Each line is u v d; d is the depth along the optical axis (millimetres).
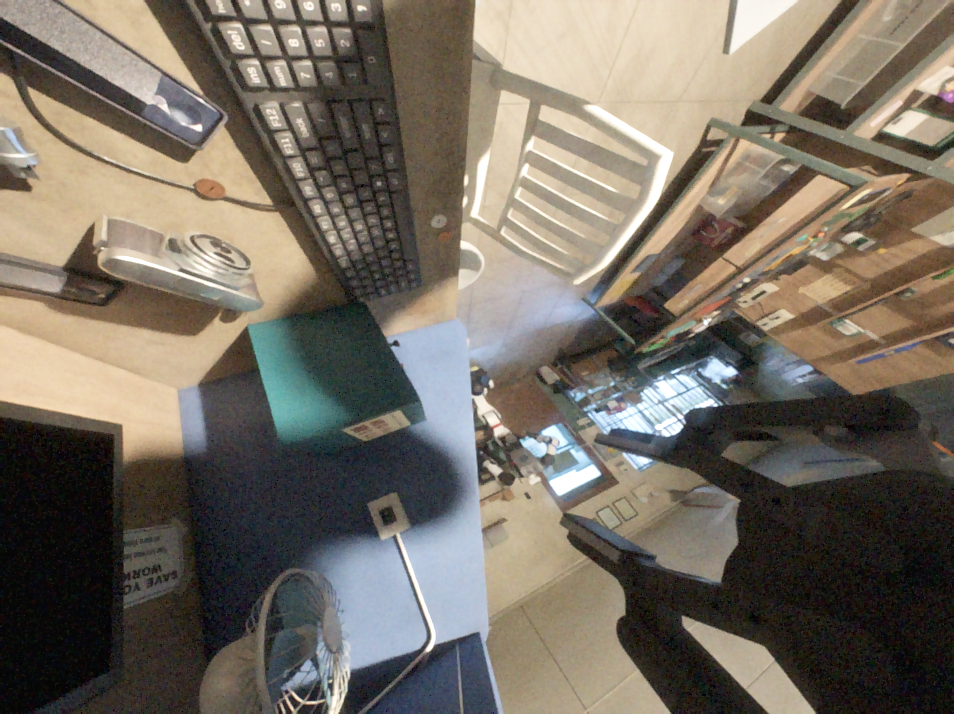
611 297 2490
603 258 625
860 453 91
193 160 290
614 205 551
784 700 1249
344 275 467
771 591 84
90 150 256
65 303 362
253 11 213
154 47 223
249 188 329
